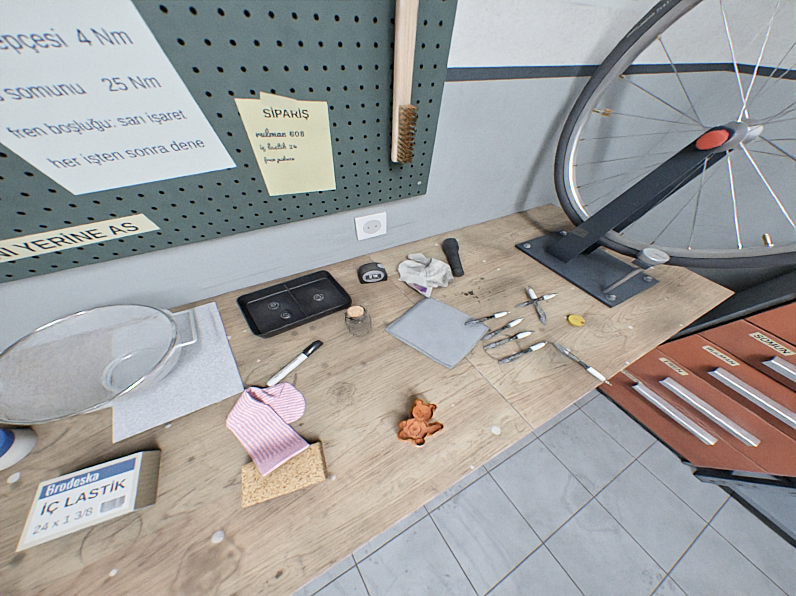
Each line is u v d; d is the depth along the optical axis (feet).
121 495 1.111
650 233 3.789
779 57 2.345
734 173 2.885
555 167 2.198
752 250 1.545
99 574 1.036
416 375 1.664
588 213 2.212
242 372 1.623
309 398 1.536
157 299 1.821
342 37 1.065
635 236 3.962
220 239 1.653
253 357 1.695
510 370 1.718
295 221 1.715
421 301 2.044
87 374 1.570
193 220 1.411
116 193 1.159
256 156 1.286
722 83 2.656
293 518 1.176
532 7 1.351
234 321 1.876
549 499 3.372
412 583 2.822
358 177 1.652
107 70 0.868
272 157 1.323
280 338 1.800
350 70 1.169
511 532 3.139
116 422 1.395
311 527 1.159
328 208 1.747
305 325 1.882
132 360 1.633
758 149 2.680
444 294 2.153
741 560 3.068
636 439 3.911
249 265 1.939
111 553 1.077
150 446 1.336
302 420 1.453
